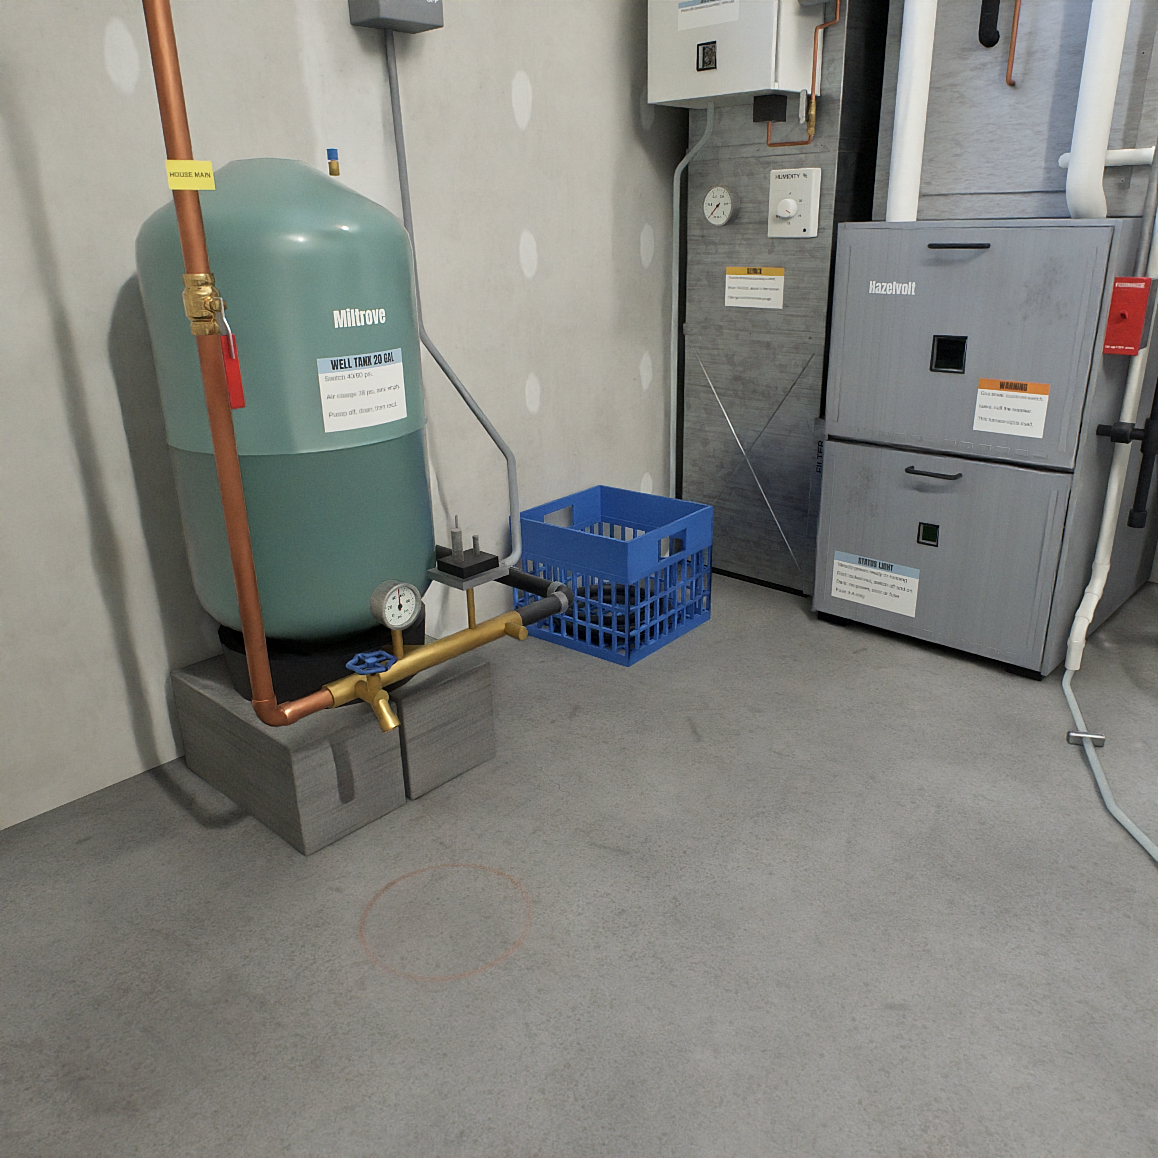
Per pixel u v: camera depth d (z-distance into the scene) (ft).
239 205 4.088
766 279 7.304
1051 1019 3.735
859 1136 3.280
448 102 6.052
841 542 7.054
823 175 6.776
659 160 7.591
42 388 4.728
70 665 5.134
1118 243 5.377
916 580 6.726
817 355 7.188
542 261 6.934
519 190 6.630
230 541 3.750
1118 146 5.628
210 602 4.750
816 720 5.978
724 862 4.685
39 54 4.401
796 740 5.756
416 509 4.859
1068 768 5.405
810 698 6.250
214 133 5.050
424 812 5.135
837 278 6.517
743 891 4.481
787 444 7.575
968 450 6.226
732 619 7.500
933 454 6.446
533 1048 3.657
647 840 4.863
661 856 4.739
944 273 6.024
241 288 4.078
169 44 3.150
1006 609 6.342
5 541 4.763
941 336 6.136
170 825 5.073
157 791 5.382
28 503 4.800
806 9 6.300
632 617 7.029
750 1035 3.694
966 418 6.178
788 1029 3.717
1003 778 5.324
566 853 4.778
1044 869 4.584
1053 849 4.725
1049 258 5.593
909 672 6.573
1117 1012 3.761
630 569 6.512
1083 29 5.589
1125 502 6.804
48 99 4.467
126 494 5.144
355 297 4.271
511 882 4.577
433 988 3.955
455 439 6.720
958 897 4.410
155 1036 3.750
